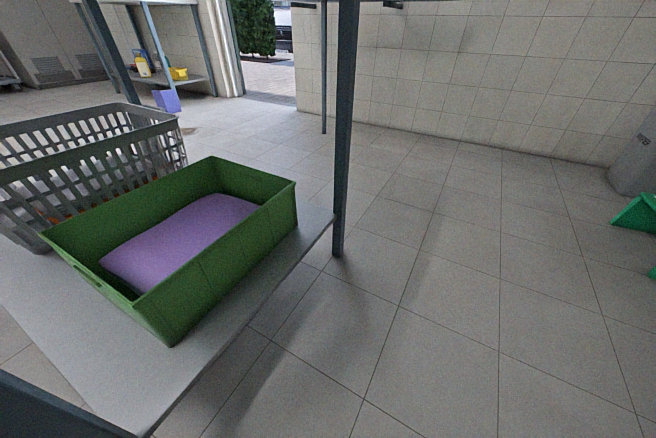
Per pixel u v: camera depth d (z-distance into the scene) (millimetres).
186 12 2620
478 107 1839
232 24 2698
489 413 612
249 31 5459
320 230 809
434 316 812
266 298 620
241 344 733
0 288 620
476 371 686
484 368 692
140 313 429
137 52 2946
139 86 3419
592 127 1603
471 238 1108
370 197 1353
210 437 570
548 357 717
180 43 2888
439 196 1371
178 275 467
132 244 653
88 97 2920
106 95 3006
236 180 862
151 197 721
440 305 844
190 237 676
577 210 1286
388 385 656
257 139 1980
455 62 1761
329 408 616
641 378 678
